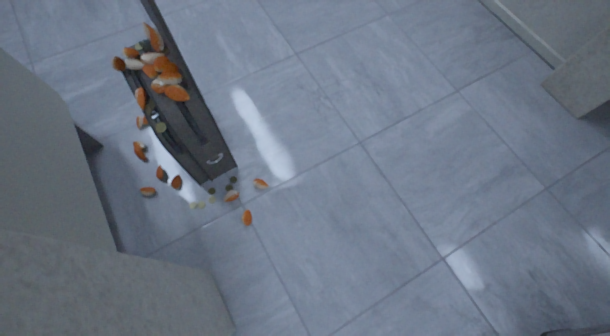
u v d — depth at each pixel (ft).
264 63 2.532
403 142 2.282
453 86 2.491
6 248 0.565
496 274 1.938
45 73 2.444
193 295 1.383
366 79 2.495
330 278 1.906
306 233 2.009
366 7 2.810
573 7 2.295
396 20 2.756
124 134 2.253
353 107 2.388
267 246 1.971
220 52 2.567
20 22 2.638
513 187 2.167
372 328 1.805
